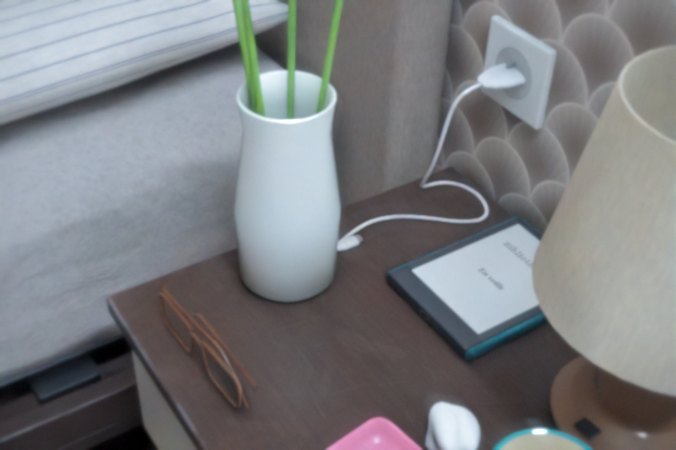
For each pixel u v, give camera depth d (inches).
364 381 29.83
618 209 21.65
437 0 35.25
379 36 37.05
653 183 20.70
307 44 42.39
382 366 30.35
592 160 22.65
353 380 29.85
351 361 30.49
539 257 25.41
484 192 39.14
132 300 32.43
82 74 36.63
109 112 39.38
